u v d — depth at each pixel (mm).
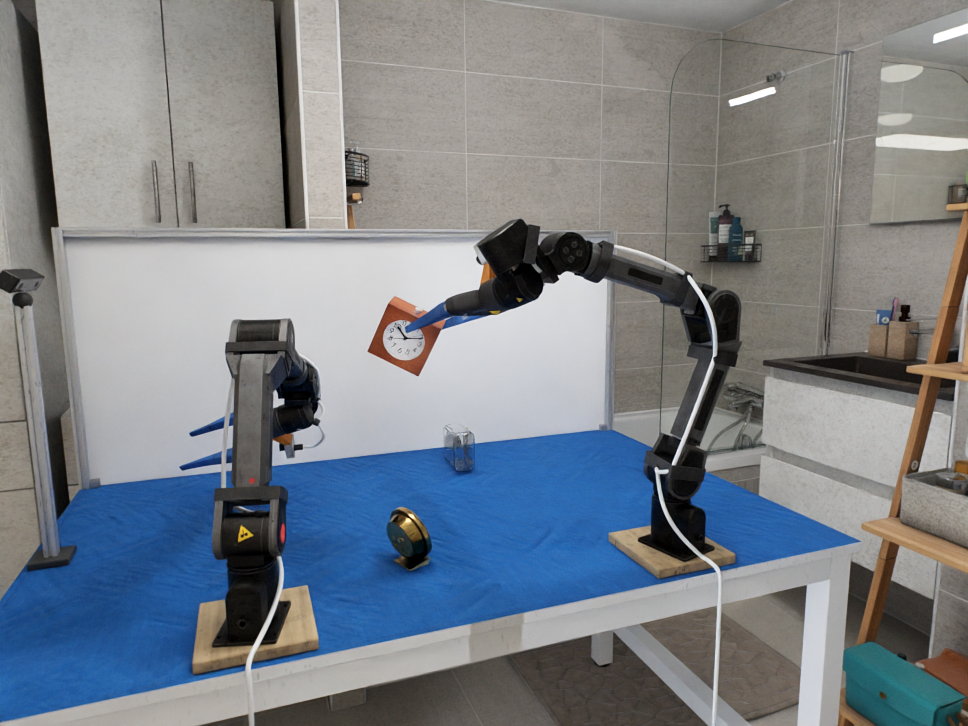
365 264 1625
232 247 1515
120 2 1745
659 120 2800
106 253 1429
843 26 2299
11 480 1580
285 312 1575
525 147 2598
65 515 1311
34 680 791
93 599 980
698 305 1040
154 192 1797
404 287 1667
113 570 1073
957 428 1490
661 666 1658
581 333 1861
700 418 1067
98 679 791
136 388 1486
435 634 887
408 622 908
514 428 1829
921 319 1930
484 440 1802
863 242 2279
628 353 2904
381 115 2382
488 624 914
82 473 1458
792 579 1118
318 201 1617
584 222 2738
